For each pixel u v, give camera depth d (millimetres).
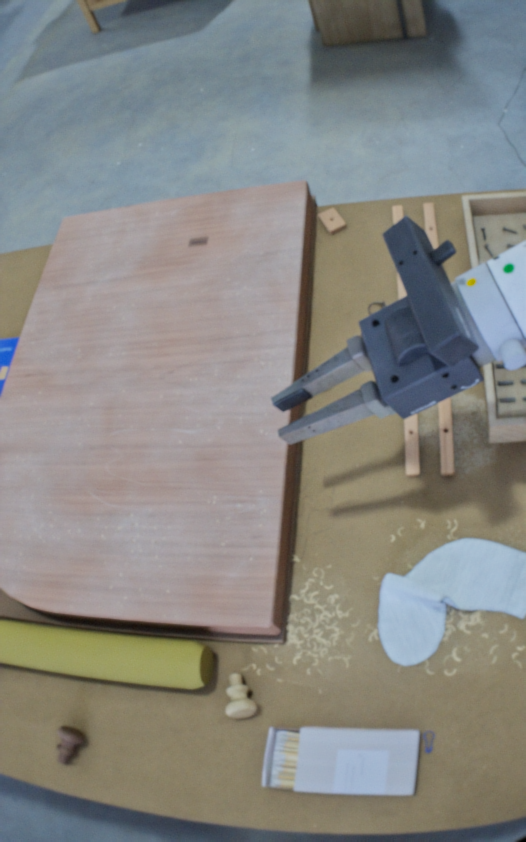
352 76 2631
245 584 623
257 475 683
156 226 935
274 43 2946
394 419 731
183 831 1284
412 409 532
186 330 814
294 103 2615
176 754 590
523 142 2174
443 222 867
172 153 2633
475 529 641
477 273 496
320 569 661
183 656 596
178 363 789
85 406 792
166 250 901
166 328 824
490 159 2165
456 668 572
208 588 630
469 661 572
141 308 854
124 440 750
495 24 2650
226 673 627
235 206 914
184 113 2782
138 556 668
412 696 569
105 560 674
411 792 499
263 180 2389
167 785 573
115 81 3137
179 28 3307
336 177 2299
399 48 2679
